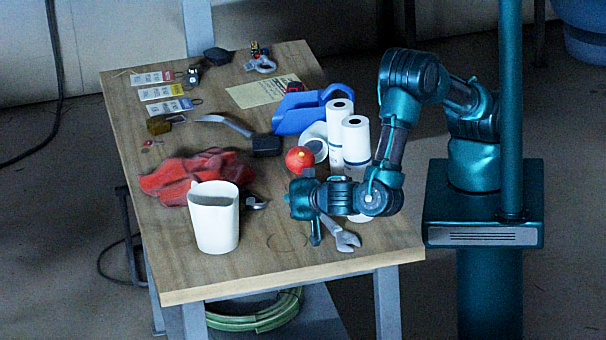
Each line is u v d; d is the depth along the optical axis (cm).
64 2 605.6
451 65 627.3
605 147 558.3
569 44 625.7
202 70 434.4
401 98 329.9
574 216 518.4
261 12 625.8
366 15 636.5
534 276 488.6
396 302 360.2
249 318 430.5
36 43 611.0
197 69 430.2
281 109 404.6
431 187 381.8
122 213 497.1
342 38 639.1
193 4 439.7
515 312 395.5
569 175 542.6
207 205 355.8
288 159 377.4
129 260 505.1
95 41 616.1
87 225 537.0
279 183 378.0
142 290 498.3
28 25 606.8
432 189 380.9
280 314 434.3
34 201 554.5
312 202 342.1
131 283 501.0
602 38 616.9
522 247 368.0
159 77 435.6
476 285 389.9
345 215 334.4
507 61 345.3
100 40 616.3
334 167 363.2
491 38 647.2
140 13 614.7
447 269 495.9
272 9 626.2
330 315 439.5
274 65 433.9
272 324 434.3
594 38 617.7
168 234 360.8
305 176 347.6
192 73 427.8
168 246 356.1
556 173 544.5
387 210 328.9
